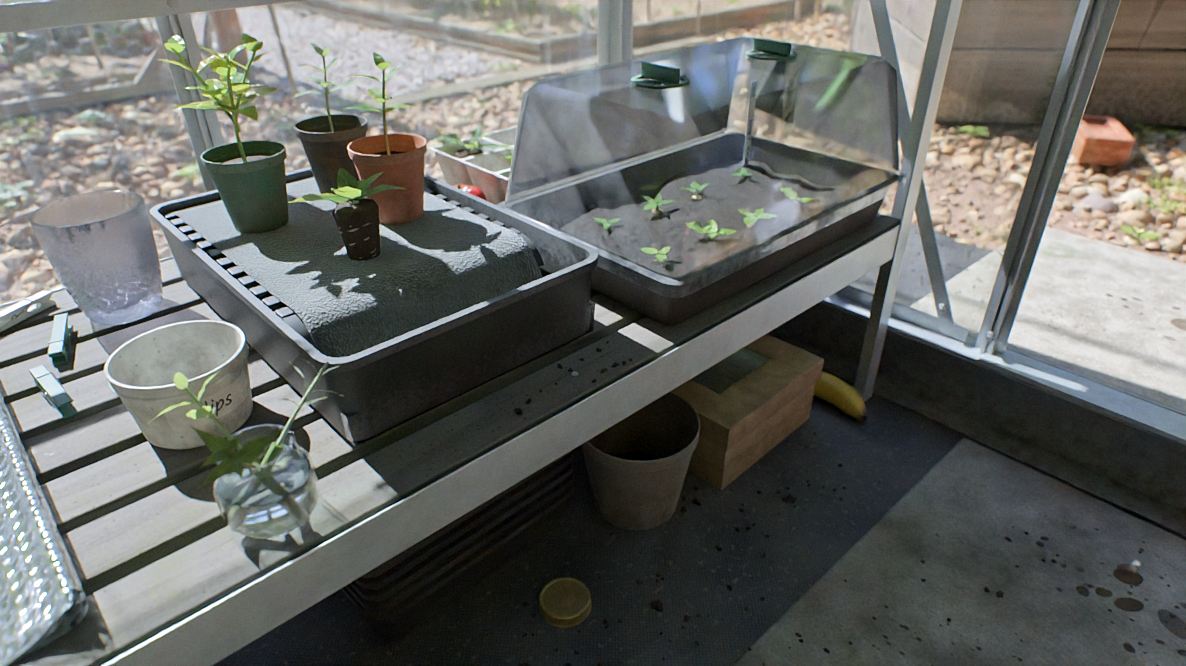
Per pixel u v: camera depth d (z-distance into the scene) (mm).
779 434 900
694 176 901
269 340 569
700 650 666
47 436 535
